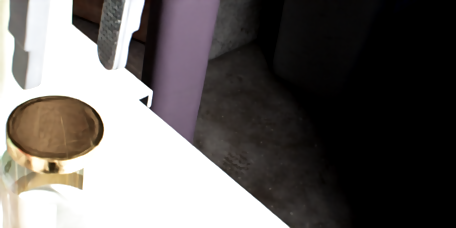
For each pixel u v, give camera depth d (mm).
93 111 541
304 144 2045
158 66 1078
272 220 665
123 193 659
